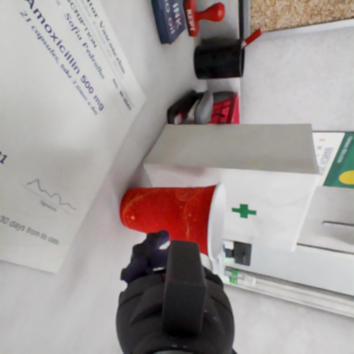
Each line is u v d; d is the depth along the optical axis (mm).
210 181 271
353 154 596
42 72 147
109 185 224
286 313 1827
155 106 304
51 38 152
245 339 1782
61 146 166
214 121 490
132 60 245
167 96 337
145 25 264
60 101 162
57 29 156
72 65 170
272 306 1882
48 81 152
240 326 1845
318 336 1688
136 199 236
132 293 101
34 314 157
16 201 139
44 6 146
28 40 138
